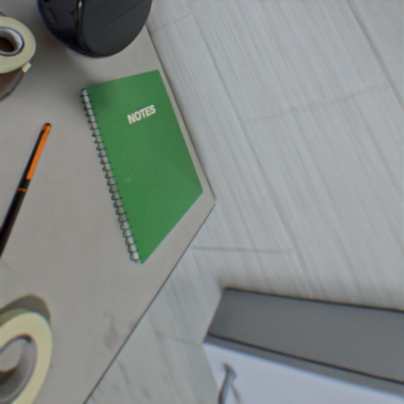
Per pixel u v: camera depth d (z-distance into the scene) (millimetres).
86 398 200
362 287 324
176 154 379
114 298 246
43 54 291
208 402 485
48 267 216
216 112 418
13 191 219
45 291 208
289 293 378
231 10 387
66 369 197
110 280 250
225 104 408
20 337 179
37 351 176
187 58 438
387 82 293
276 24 354
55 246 226
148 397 585
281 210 374
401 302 302
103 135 297
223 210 428
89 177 276
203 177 424
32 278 205
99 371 213
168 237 323
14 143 234
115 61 374
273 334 334
